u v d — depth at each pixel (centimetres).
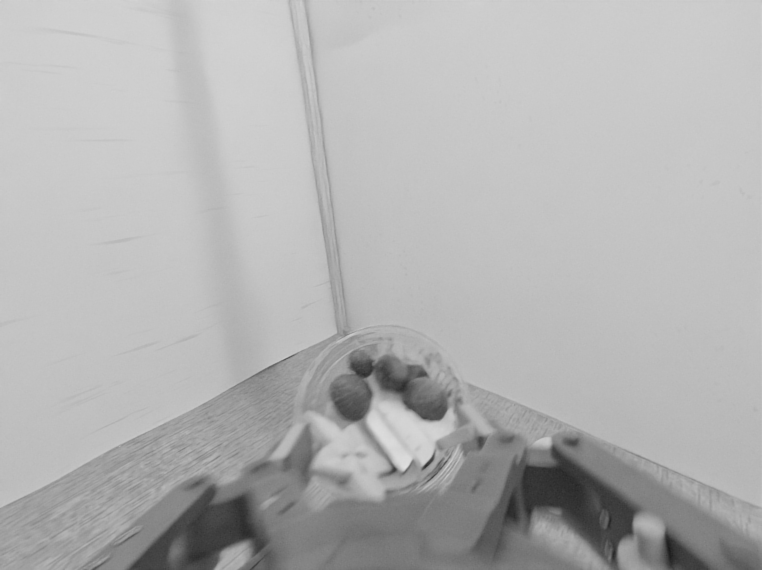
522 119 43.7
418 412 19.4
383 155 61.6
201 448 54.4
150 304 55.5
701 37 31.1
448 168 53.4
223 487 11.0
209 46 55.2
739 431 38.0
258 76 61.5
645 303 40.6
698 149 33.5
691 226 35.6
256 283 69.4
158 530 8.3
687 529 6.4
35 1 40.7
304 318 79.5
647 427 44.8
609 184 39.5
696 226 35.3
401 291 69.8
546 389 53.6
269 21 60.9
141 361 56.2
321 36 63.3
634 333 42.4
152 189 52.8
